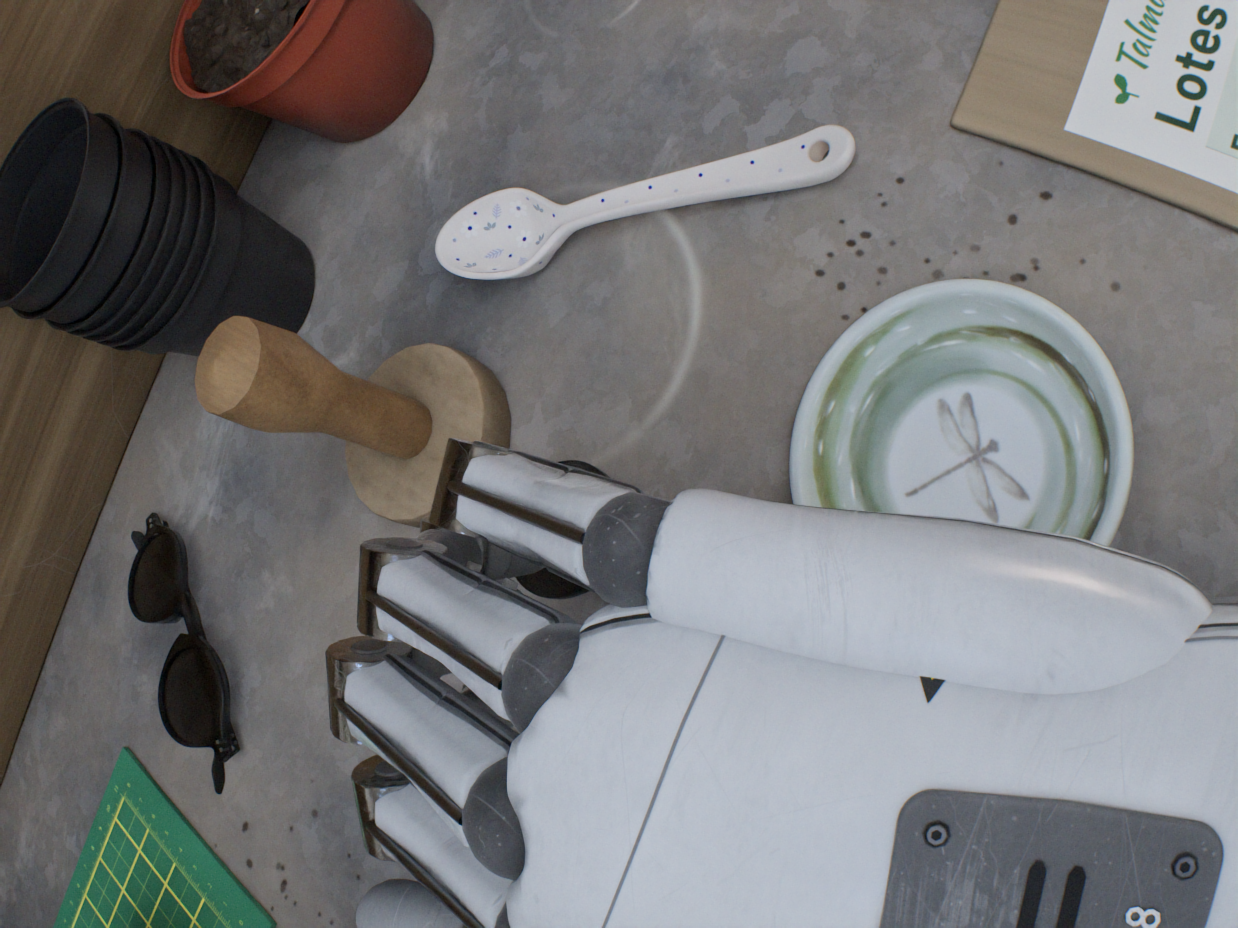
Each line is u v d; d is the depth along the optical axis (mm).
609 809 127
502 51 413
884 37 297
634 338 342
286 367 311
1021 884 97
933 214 278
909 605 111
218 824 428
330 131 448
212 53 410
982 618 106
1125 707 95
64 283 371
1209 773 86
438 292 408
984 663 106
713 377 319
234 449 473
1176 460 218
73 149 413
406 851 184
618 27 374
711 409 318
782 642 120
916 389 264
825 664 117
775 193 316
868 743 109
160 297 396
